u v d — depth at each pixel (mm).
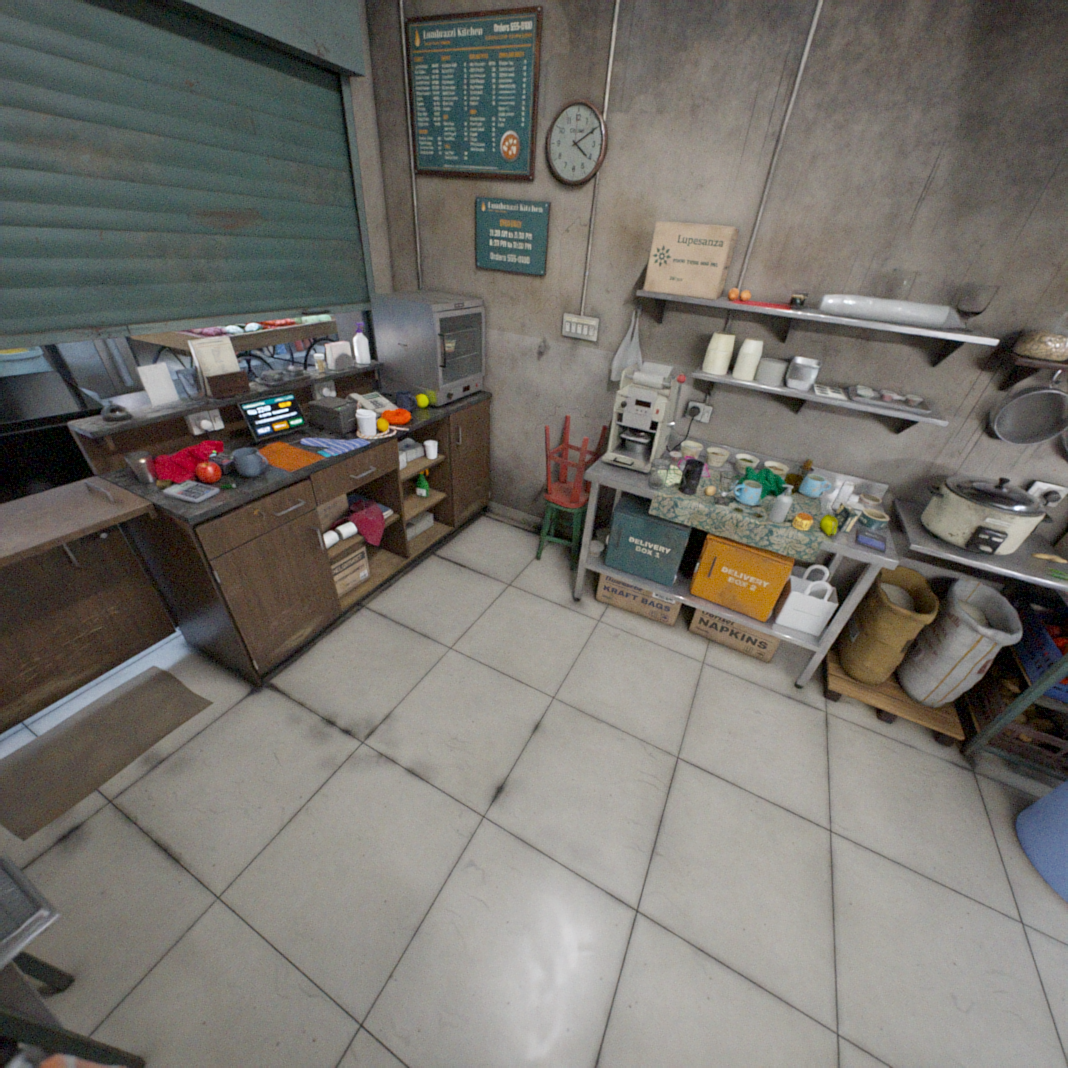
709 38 1727
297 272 2239
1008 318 1728
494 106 2136
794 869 1602
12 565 1525
